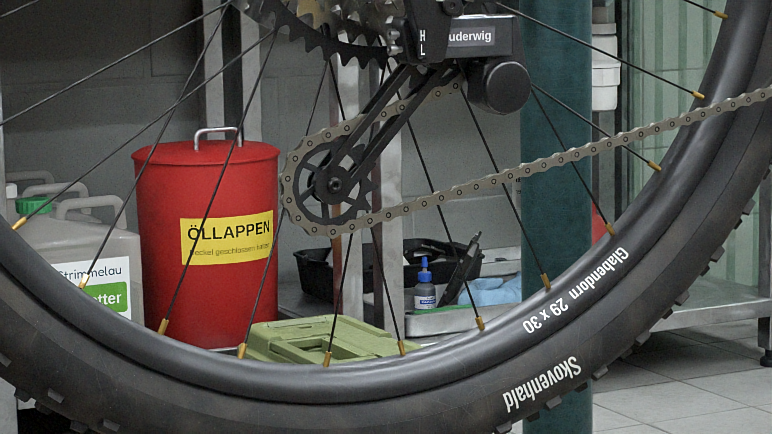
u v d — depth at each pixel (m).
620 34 3.823
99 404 1.183
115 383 1.186
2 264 1.154
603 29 3.388
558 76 1.636
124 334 1.197
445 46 1.170
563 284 1.344
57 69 3.365
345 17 1.209
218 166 2.961
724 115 1.372
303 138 1.172
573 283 1.344
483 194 3.776
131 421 1.194
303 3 1.199
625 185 3.869
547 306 1.335
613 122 3.809
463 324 3.144
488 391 1.309
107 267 2.882
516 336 1.323
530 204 1.664
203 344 3.008
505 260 3.599
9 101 3.336
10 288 1.156
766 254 3.368
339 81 2.952
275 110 3.557
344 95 2.959
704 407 3.137
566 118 1.642
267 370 1.249
